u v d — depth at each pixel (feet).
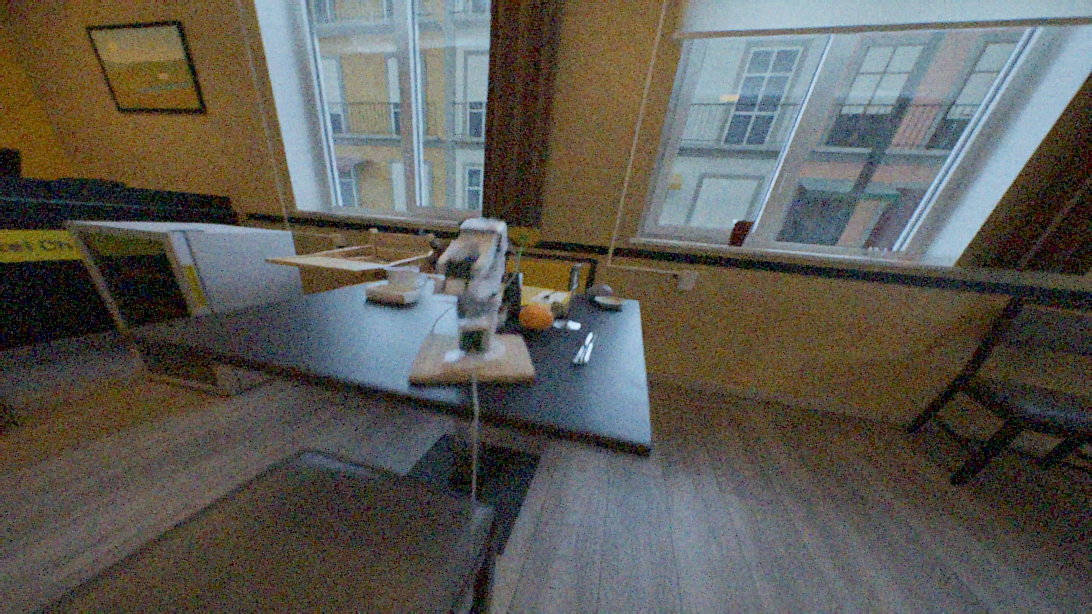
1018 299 4.208
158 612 1.167
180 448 3.590
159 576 1.276
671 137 5.158
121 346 5.829
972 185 4.422
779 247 5.464
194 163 6.899
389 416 4.471
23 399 4.181
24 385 4.471
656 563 2.771
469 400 1.266
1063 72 3.706
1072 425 3.359
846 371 5.329
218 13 5.502
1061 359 4.551
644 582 2.611
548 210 5.469
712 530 3.133
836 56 4.341
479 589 1.944
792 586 2.677
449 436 4.090
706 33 4.018
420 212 6.756
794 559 2.911
